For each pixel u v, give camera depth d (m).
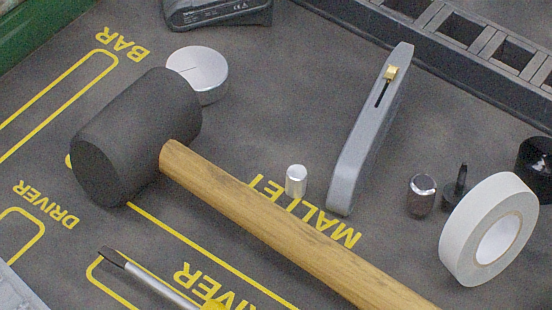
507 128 0.881
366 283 0.721
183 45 0.920
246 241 0.779
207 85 0.861
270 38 0.935
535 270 0.781
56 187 0.799
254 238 0.781
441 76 0.915
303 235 0.739
